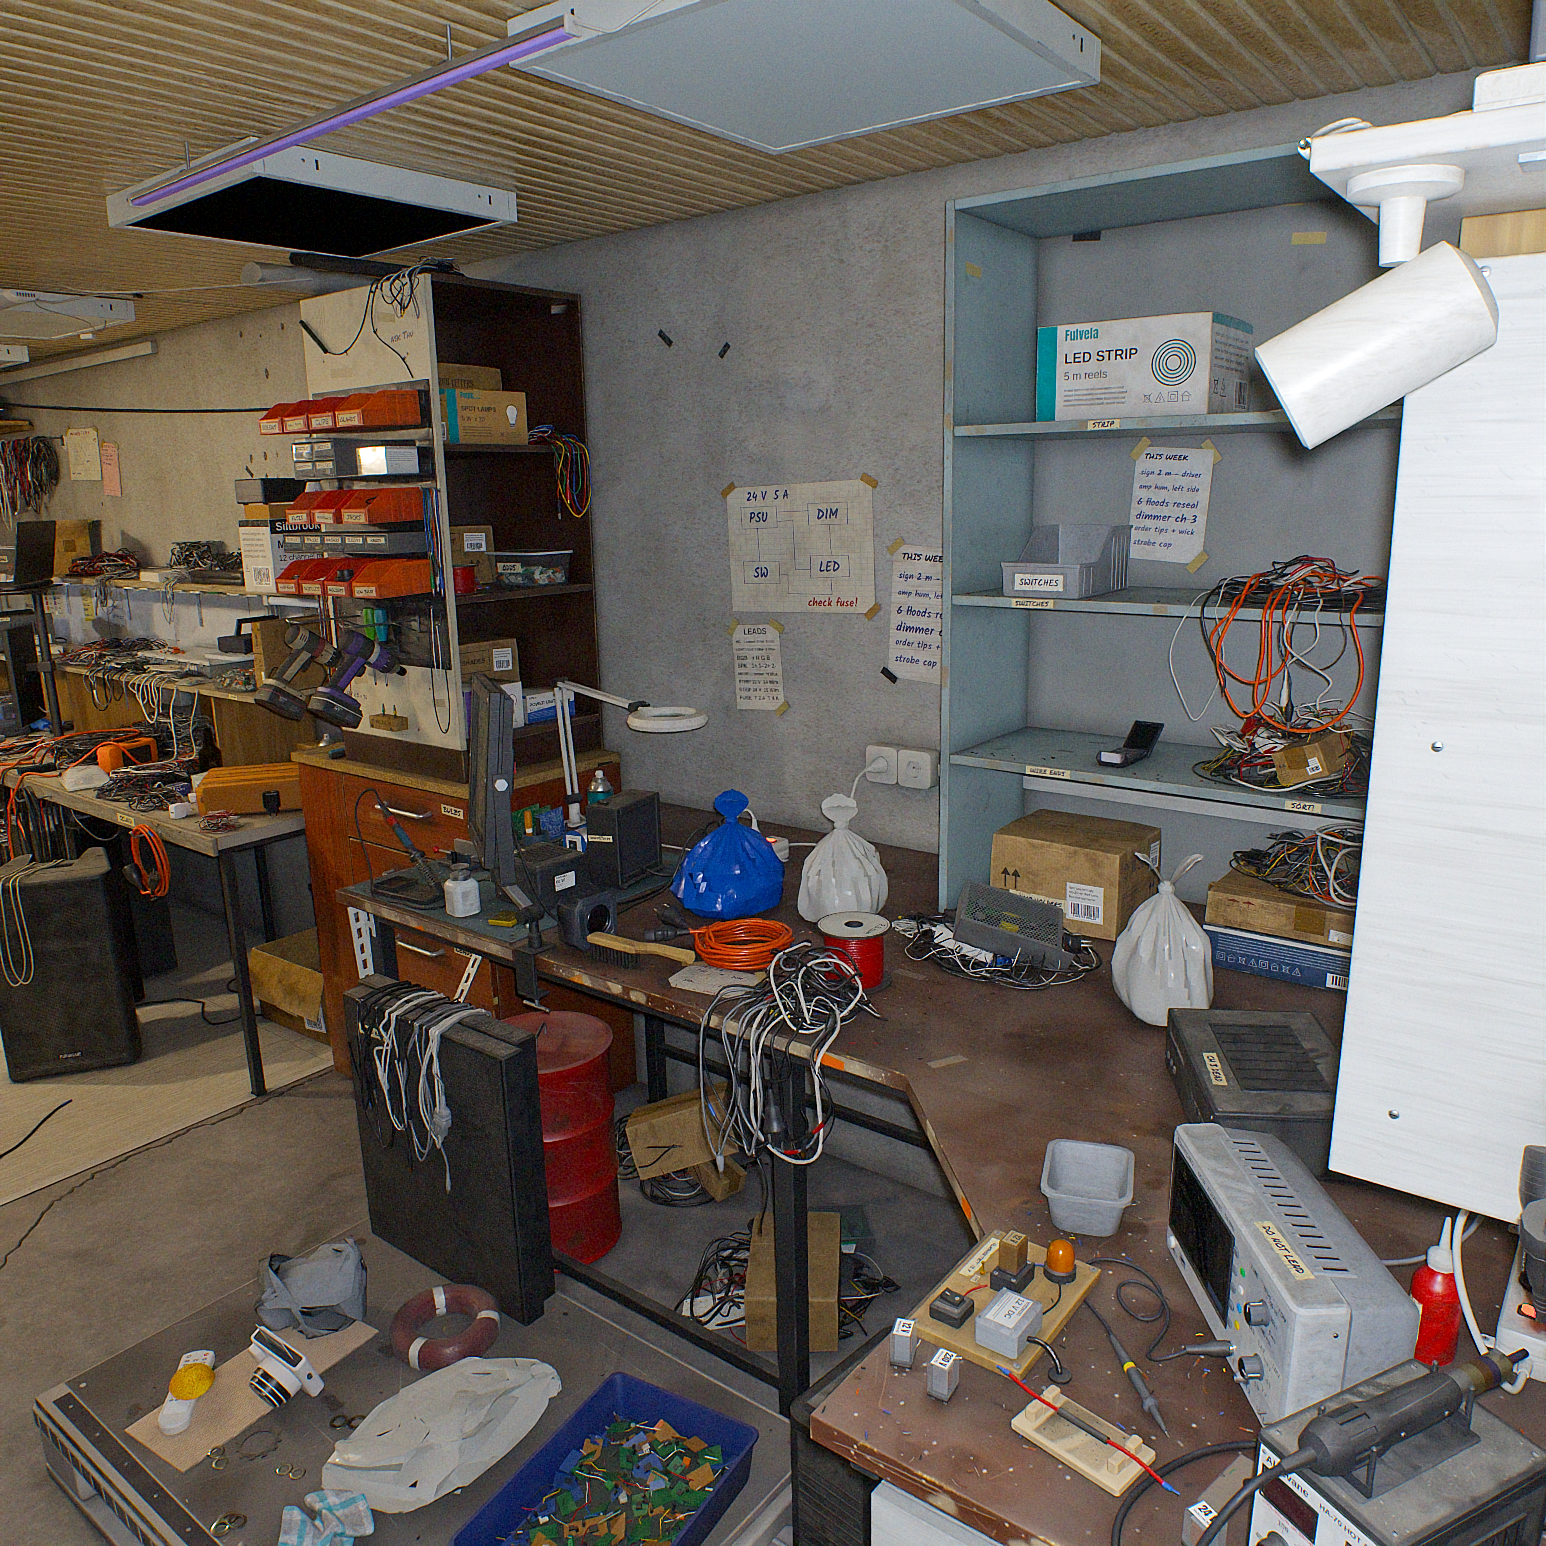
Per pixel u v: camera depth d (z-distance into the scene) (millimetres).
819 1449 1715
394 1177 2410
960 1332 1151
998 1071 1697
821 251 2592
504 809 2062
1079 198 1957
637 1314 2510
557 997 3213
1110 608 2008
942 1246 2719
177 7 1506
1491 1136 804
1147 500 2259
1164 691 2314
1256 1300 1037
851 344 2594
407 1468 1840
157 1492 1845
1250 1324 1013
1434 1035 815
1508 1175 802
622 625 3189
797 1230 1968
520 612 3409
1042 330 2018
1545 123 563
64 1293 2586
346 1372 2113
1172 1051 1646
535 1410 1997
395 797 3119
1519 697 744
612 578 3178
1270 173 1802
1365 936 831
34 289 3416
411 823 3098
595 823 2485
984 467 2226
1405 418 752
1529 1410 1040
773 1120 1820
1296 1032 1596
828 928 1986
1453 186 624
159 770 3762
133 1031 3657
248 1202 2931
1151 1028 1819
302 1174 3053
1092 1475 981
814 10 1437
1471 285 616
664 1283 2609
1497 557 736
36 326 3733
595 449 3123
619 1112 3345
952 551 2171
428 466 2781
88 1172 3073
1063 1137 1519
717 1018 1904
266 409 2974
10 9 1480
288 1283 2161
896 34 1519
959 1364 1125
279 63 1718
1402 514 765
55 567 4819
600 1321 2242
